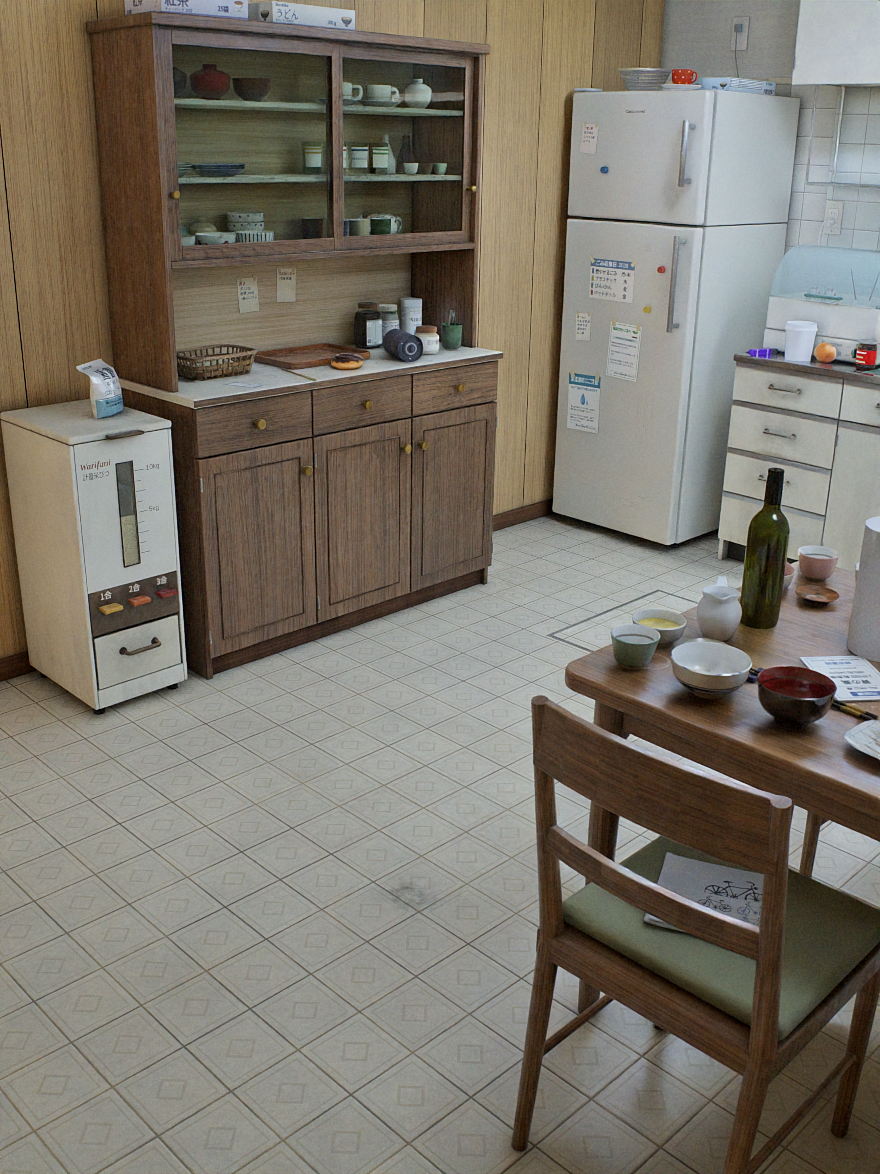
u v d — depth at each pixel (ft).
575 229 15.281
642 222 14.769
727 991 5.276
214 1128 6.326
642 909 5.110
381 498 12.627
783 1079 6.730
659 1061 6.864
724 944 4.868
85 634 10.548
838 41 13.145
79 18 10.329
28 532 10.927
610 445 15.747
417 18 13.016
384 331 13.461
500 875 8.635
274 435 11.365
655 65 16.164
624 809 4.923
